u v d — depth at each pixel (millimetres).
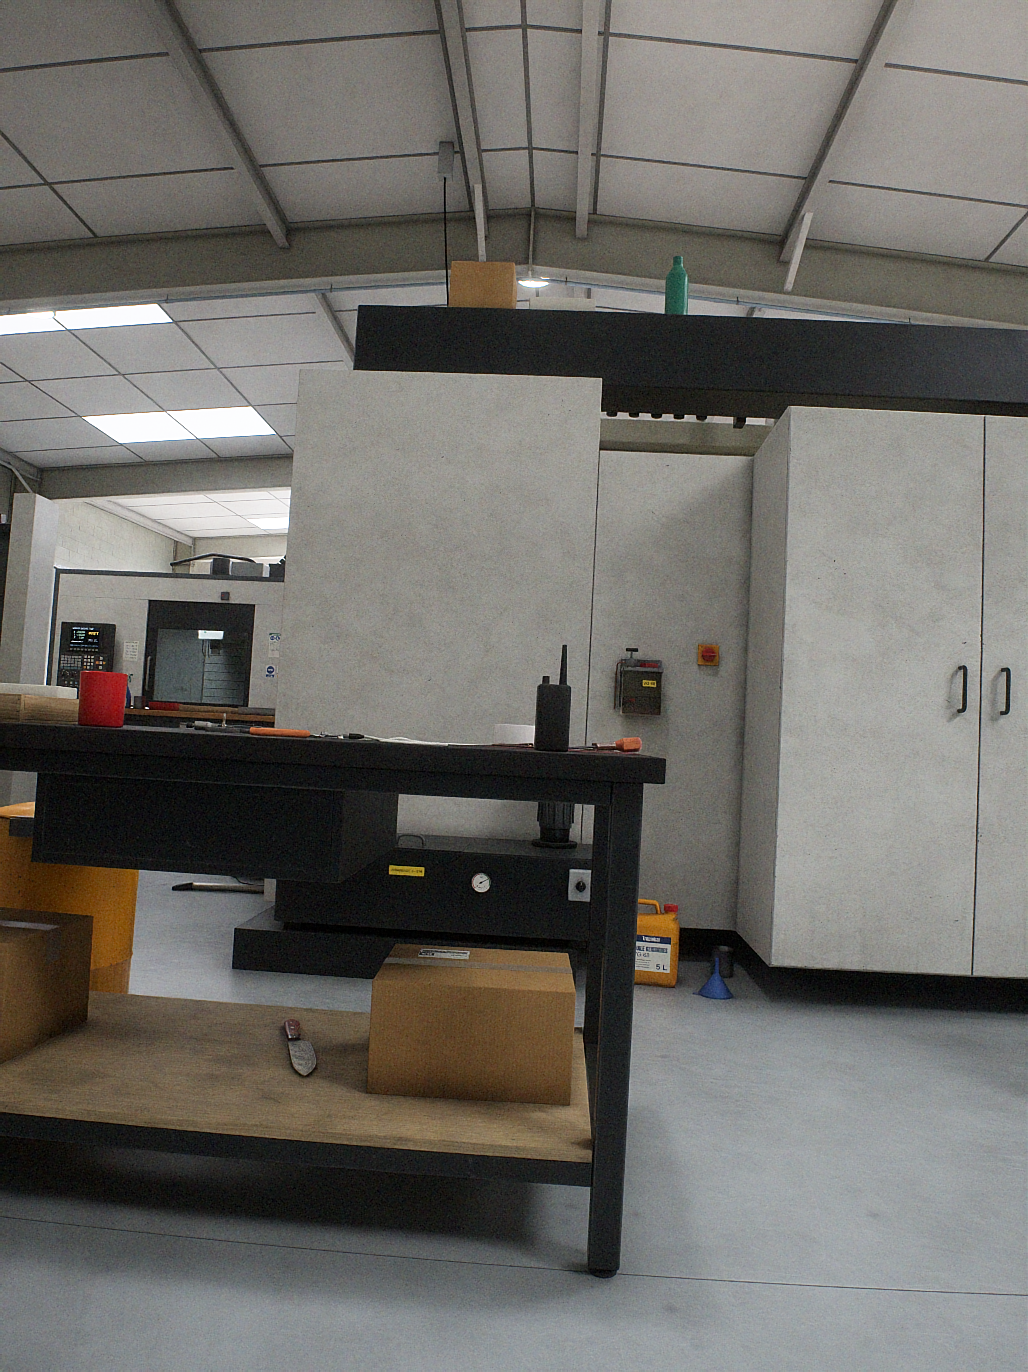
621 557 3675
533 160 6843
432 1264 1441
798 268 7423
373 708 3683
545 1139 1471
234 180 6946
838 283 7400
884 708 3004
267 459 13707
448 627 3689
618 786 1470
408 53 5697
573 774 1444
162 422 12114
